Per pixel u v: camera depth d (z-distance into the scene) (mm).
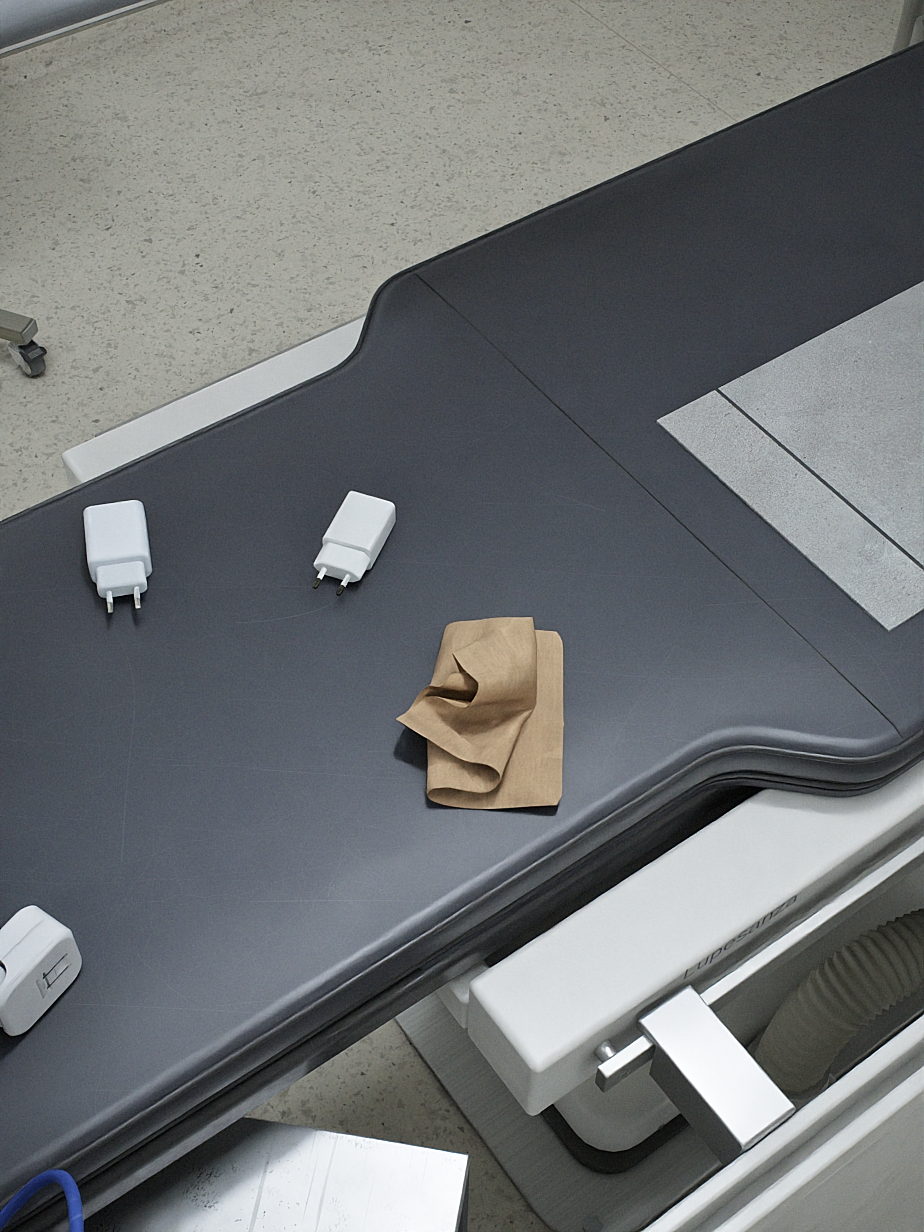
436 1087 1825
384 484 1210
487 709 1067
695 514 1196
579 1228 1719
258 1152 1029
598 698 1088
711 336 1322
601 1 3278
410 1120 1800
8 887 990
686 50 3170
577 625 1127
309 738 1063
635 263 1378
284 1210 1007
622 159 2940
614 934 1040
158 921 977
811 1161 969
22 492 2392
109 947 965
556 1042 993
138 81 3069
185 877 996
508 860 1011
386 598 1140
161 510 1189
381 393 1272
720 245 1396
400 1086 1825
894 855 1153
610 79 3102
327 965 962
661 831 1096
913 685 1101
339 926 978
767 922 1069
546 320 1330
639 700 1087
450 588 1146
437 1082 1829
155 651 1107
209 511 1189
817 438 1245
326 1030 992
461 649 1054
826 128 1509
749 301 1351
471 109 3031
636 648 1115
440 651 1091
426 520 1187
